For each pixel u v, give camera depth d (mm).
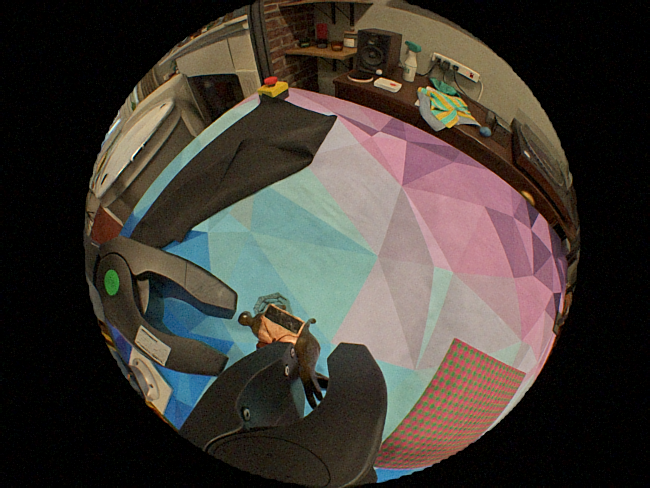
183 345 96
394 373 269
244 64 787
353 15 590
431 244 352
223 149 464
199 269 125
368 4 466
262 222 376
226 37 603
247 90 961
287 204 390
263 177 402
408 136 468
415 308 309
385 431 224
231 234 367
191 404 230
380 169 421
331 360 95
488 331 281
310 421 52
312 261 345
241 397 63
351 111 511
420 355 278
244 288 327
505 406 189
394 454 195
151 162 556
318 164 428
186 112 990
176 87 796
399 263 340
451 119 555
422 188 401
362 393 66
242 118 518
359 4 487
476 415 206
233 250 355
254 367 85
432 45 569
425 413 232
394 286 325
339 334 297
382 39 511
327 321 306
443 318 299
